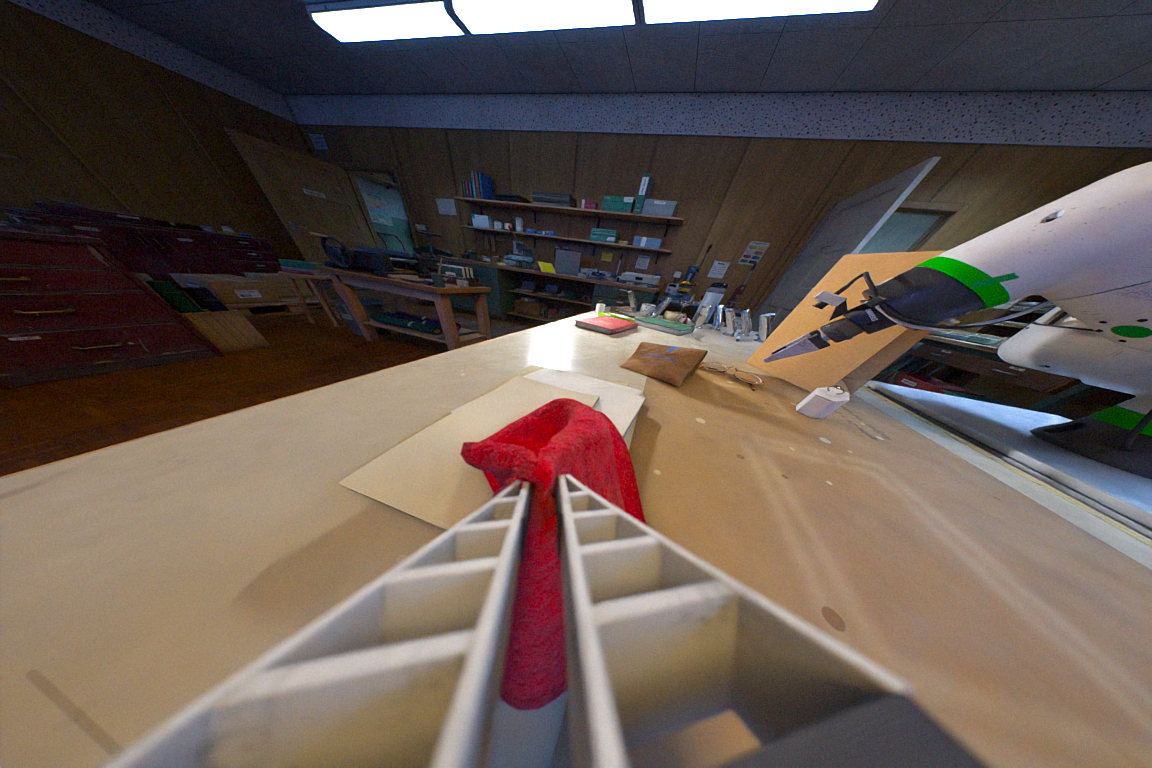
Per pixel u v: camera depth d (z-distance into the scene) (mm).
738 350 733
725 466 232
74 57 1855
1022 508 234
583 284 3049
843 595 141
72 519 125
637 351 477
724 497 196
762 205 2144
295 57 2109
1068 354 372
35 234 873
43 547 113
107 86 1983
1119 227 187
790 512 192
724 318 2765
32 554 111
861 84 1588
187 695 84
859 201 1715
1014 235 221
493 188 2673
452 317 1515
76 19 1814
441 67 1976
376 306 1917
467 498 150
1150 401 314
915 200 1873
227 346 1416
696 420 306
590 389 311
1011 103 1513
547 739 85
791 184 2013
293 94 2705
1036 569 174
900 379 2032
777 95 1751
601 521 55
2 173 1799
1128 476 300
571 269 2700
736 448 262
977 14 1150
